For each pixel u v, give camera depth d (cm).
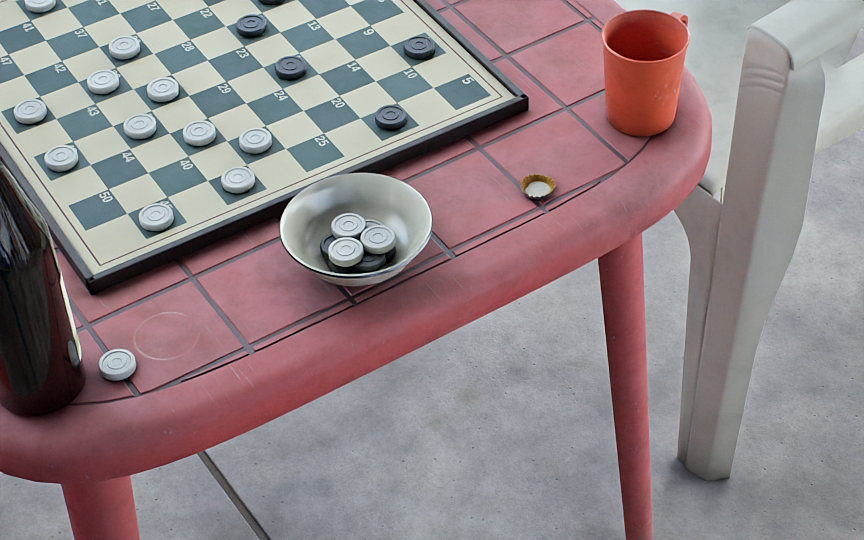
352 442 233.1
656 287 251.7
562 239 157.0
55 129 167.6
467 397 238.0
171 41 176.8
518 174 162.9
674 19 163.4
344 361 148.8
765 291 206.2
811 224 259.9
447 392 238.8
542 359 242.5
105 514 156.6
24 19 180.1
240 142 164.3
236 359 147.6
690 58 221.3
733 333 210.2
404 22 177.9
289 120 167.5
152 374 146.6
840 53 220.9
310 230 155.7
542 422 234.5
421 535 222.0
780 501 224.1
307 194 155.6
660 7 229.3
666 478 227.2
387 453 231.6
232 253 156.6
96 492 154.6
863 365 240.0
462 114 167.4
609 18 179.3
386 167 163.6
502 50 176.2
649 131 165.5
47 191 161.4
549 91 171.4
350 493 227.0
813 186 265.7
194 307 152.0
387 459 230.8
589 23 179.0
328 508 225.4
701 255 209.2
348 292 152.8
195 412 143.8
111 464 142.9
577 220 158.3
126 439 142.2
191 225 157.6
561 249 157.0
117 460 142.7
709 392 218.2
